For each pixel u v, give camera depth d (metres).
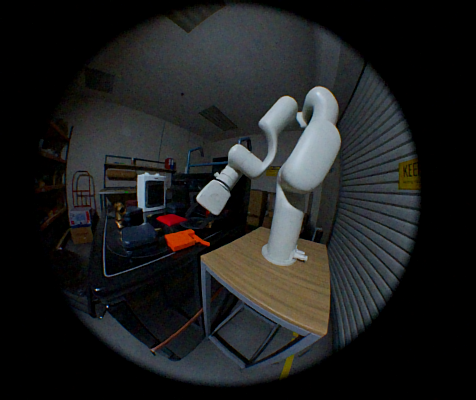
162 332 0.156
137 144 1.908
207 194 0.352
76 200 0.949
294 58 0.588
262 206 2.315
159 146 2.384
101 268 0.118
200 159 3.670
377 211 0.359
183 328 0.227
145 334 0.114
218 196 0.367
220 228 0.473
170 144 2.636
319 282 0.165
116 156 1.556
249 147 0.759
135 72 0.726
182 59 0.744
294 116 0.278
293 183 0.195
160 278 0.188
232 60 0.808
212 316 0.416
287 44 0.435
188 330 0.253
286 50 0.517
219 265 0.256
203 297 0.303
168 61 0.728
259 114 2.021
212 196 0.359
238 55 0.723
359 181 0.624
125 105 1.378
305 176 0.179
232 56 0.744
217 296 0.430
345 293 0.394
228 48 0.628
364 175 0.542
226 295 0.528
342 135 0.911
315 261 0.248
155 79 0.993
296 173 0.187
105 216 0.361
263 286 0.186
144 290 0.149
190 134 3.126
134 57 0.481
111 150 1.453
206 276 0.284
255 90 1.337
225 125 2.708
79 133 0.794
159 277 0.185
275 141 0.292
